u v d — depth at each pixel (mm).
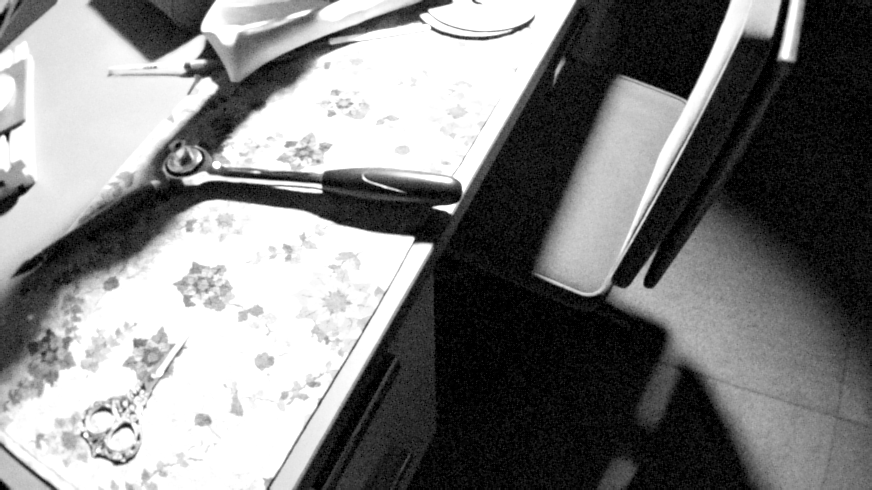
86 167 589
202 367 463
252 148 595
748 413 1197
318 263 519
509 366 1270
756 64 490
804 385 1228
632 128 1004
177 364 463
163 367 458
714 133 566
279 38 644
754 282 1384
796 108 1746
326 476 474
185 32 719
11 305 488
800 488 1090
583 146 980
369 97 636
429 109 625
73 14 768
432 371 838
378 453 714
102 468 409
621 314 1242
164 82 663
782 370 1252
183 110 628
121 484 403
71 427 427
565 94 1061
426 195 530
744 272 1400
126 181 572
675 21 1979
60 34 739
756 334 1305
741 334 1306
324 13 664
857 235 1466
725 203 1520
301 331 483
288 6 722
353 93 639
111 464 412
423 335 716
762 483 1105
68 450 415
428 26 701
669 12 2010
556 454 1161
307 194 561
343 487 622
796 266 1410
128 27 734
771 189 1551
